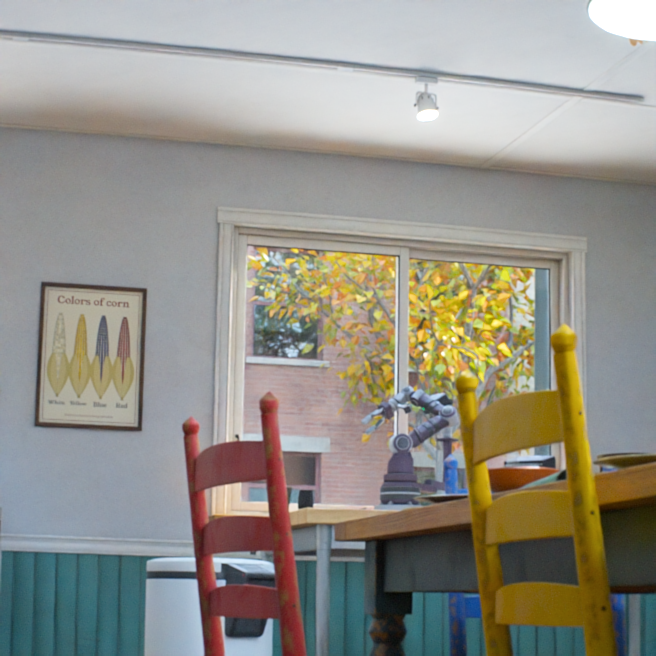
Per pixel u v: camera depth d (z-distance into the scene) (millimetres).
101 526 6594
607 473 1984
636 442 7299
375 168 7171
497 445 2078
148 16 5457
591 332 7325
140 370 6728
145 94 6316
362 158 7162
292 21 5497
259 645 4159
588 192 7437
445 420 5204
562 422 1881
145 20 5496
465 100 6337
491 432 2108
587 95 6173
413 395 5316
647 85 6090
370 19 5466
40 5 5349
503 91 6200
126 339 6746
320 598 4553
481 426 2168
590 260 7383
